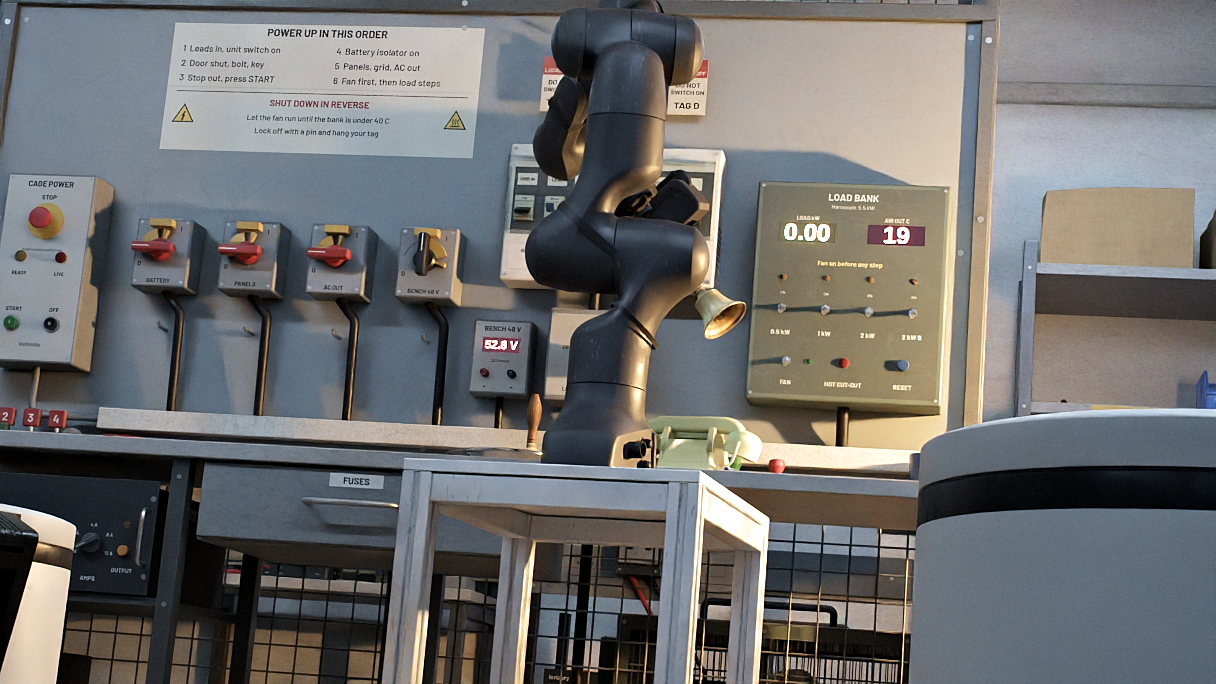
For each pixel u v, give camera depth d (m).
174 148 3.985
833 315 3.618
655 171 2.872
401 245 3.795
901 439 3.645
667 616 2.522
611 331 2.814
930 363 3.573
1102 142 6.080
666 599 2.526
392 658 2.598
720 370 3.723
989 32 3.758
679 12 3.862
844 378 3.592
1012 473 0.973
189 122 3.991
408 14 3.966
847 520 3.529
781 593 5.956
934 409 3.582
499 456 3.385
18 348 3.858
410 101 3.927
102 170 4.000
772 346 3.624
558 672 5.429
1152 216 5.556
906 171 3.744
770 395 3.607
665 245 2.834
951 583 1.000
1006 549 0.967
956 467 1.011
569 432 2.724
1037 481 0.960
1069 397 5.941
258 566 3.733
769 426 3.687
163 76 4.021
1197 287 5.526
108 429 3.861
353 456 3.324
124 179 3.989
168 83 4.016
